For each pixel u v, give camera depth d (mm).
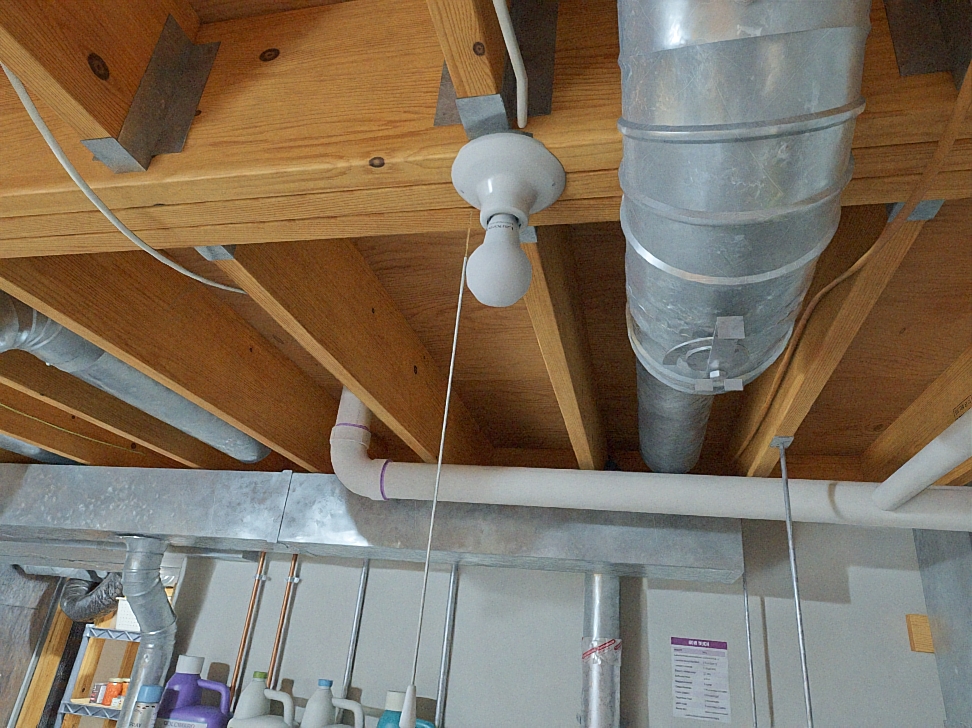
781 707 1720
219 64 759
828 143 398
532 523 1683
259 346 1615
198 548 2202
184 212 742
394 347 1404
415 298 1387
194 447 1978
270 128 691
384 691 1960
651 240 472
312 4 767
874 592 1782
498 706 1872
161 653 2058
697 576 1676
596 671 1719
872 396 1624
